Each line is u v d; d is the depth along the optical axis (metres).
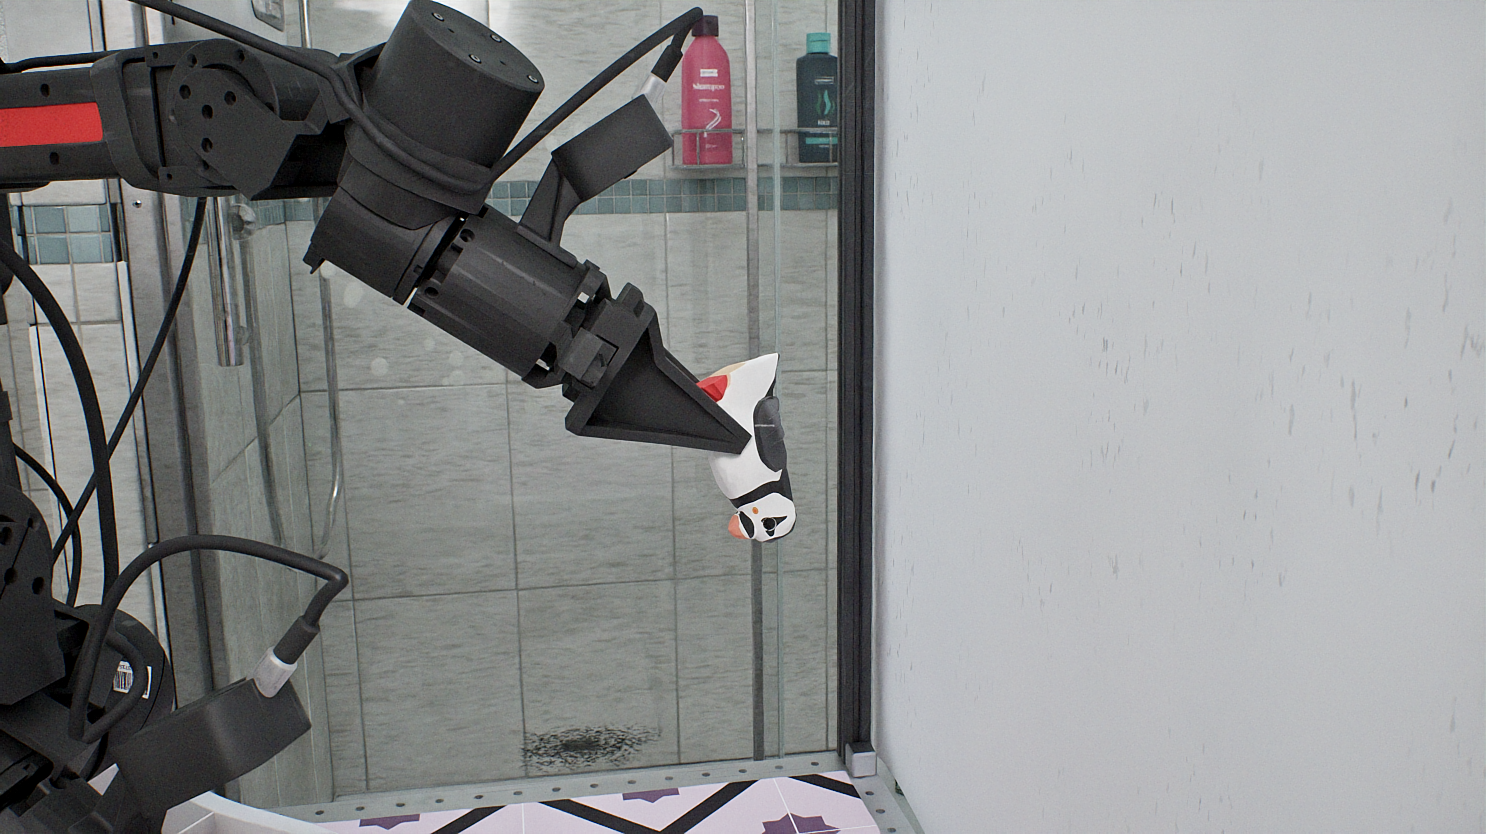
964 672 0.721
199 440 1.176
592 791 0.878
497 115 0.509
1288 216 0.407
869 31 0.812
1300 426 0.404
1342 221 0.377
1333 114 0.380
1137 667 0.526
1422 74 0.339
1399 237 0.352
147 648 0.500
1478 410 0.324
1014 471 0.636
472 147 0.514
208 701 0.401
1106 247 0.531
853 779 0.890
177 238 1.138
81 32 1.071
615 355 0.522
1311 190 0.393
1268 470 0.425
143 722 0.493
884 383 0.860
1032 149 0.595
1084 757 0.579
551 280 0.544
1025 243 0.608
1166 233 0.485
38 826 0.413
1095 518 0.555
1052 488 0.596
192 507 1.191
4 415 0.685
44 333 1.105
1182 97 0.469
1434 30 0.334
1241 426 0.442
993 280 0.649
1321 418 0.392
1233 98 0.437
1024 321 0.615
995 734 0.679
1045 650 0.614
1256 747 0.439
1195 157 0.463
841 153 0.837
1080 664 0.578
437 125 0.503
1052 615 0.604
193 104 0.530
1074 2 0.546
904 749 0.861
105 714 0.445
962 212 0.692
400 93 0.501
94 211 1.092
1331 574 0.389
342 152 0.564
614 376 0.523
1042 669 0.618
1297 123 0.400
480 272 0.534
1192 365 0.473
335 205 0.520
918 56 0.758
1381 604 0.365
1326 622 0.393
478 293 0.535
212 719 0.395
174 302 0.797
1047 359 0.593
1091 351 0.549
